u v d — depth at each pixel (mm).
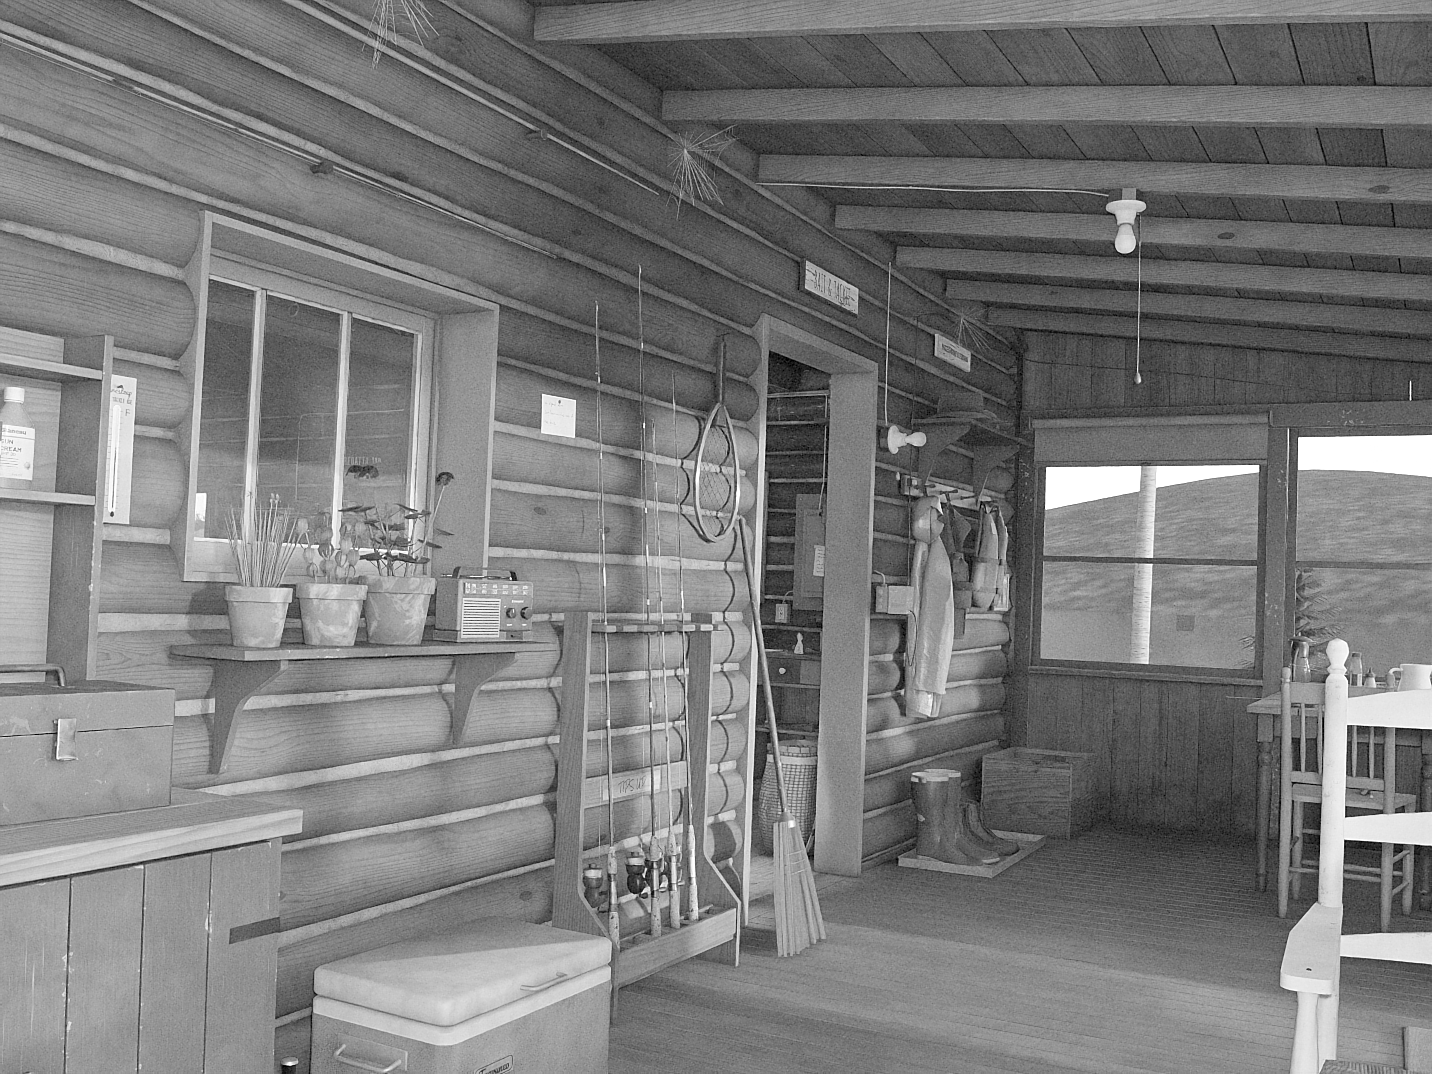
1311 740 6453
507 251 3338
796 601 7692
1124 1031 3501
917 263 5568
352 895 2894
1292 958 1803
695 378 4169
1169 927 4665
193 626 2556
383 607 2782
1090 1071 3189
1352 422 6437
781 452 7861
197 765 2533
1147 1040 3430
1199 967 4149
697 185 4185
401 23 3011
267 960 1947
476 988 2489
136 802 1874
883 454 5566
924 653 5686
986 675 6861
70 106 2267
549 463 3507
